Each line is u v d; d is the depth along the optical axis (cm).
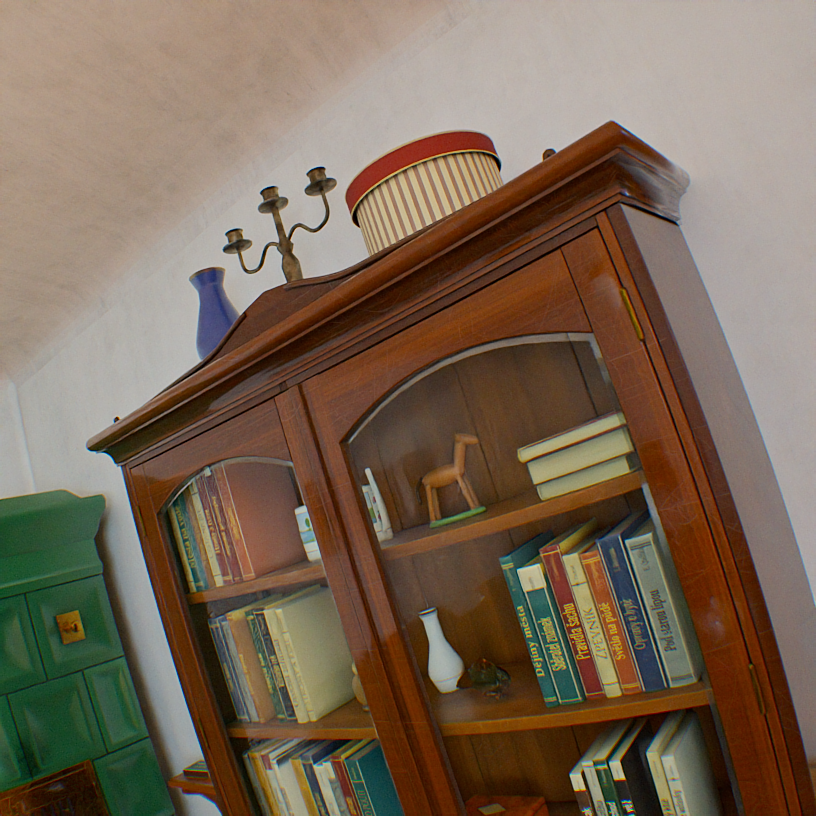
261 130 153.9
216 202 170.0
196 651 125.4
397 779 93.8
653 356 73.7
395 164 100.0
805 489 87.9
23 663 159.5
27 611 166.5
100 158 144.9
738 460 74.7
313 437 105.1
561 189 78.8
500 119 121.6
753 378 93.7
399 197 100.1
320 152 148.9
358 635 99.2
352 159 143.1
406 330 95.1
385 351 97.3
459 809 87.4
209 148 156.4
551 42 115.3
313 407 105.7
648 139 104.6
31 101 119.2
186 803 180.6
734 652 65.6
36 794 143.5
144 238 183.6
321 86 144.1
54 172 143.2
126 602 197.0
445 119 128.9
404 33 132.8
